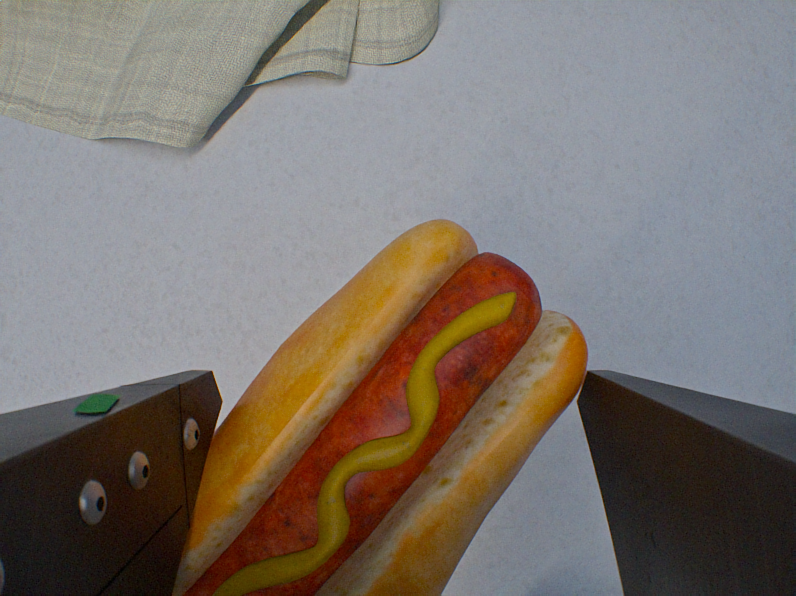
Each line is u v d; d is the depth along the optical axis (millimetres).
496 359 111
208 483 109
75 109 204
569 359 110
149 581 82
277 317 208
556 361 110
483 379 112
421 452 110
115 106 194
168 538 92
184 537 99
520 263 208
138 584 78
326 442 112
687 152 207
